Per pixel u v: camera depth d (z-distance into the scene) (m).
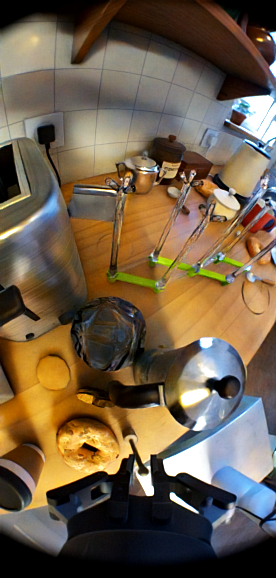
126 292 0.284
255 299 0.339
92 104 0.223
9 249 0.085
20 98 0.129
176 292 0.303
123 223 0.351
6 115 0.141
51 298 0.155
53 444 0.149
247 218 0.430
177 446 0.333
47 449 0.141
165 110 0.314
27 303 0.133
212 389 0.095
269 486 0.471
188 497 0.055
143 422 0.195
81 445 0.151
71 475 0.127
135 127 0.334
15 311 0.087
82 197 0.352
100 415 0.189
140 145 0.400
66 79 0.143
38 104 0.162
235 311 0.312
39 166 0.114
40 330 0.197
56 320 0.205
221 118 0.403
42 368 0.195
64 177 0.361
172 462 0.278
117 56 0.132
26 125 0.182
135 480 0.622
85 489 0.054
